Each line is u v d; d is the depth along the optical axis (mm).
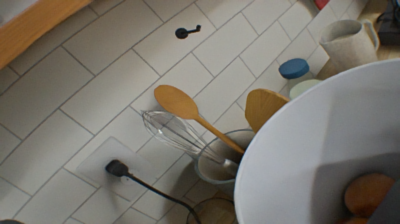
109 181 481
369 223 66
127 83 480
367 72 281
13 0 358
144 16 477
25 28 194
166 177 550
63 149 435
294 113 298
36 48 389
